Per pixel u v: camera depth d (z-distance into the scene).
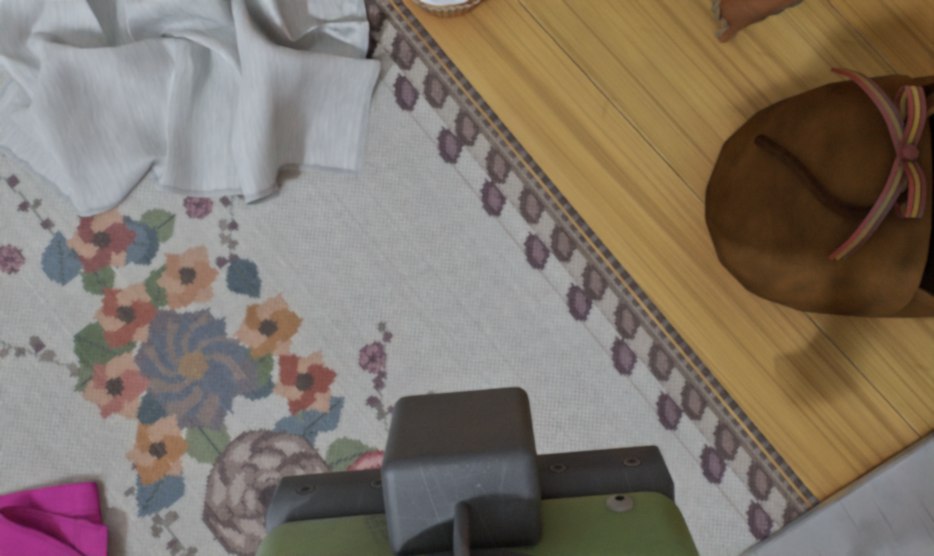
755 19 0.553
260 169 0.518
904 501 0.535
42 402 0.542
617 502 0.195
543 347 0.552
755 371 0.555
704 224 0.563
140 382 0.544
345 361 0.548
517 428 0.189
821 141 0.481
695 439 0.548
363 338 0.550
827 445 0.551
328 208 0.557
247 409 0.544
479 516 0.182
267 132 0.517
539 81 0.569
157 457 0.540
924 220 0.450
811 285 0.486
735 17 0.550
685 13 0.576
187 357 0.546
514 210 0.559
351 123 0.561
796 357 0.556
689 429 0.549
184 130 0.548
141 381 0.544
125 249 0.552
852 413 0.554
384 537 0.193
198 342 0.547
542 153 0.565
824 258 0.476
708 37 0.575
